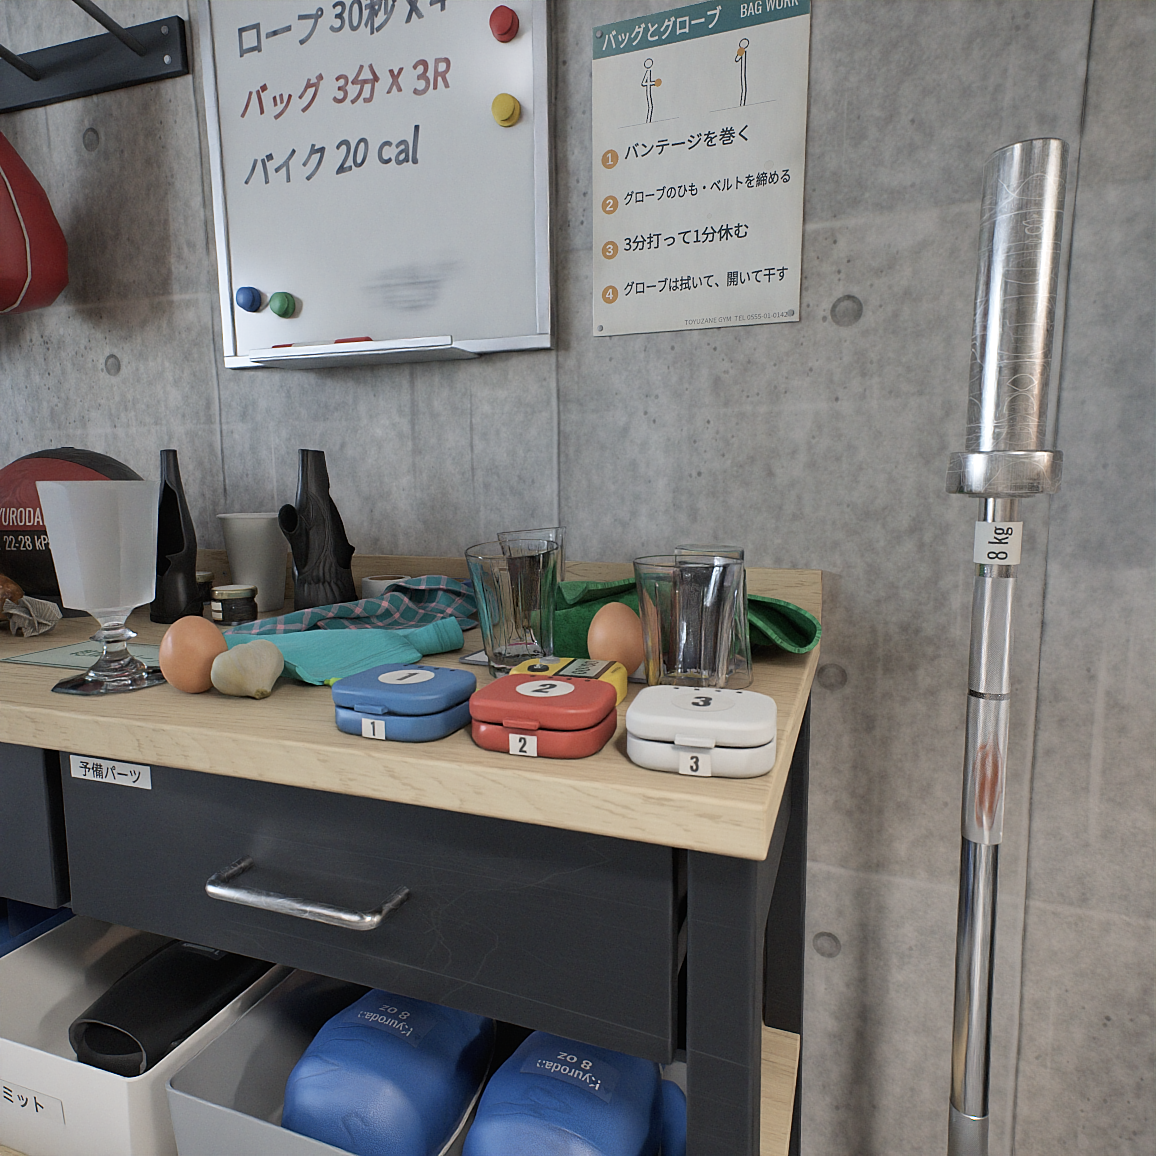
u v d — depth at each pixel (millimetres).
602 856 425
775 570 773
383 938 485
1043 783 725
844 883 800
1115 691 696
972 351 554
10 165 935
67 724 517
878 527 747
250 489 1006
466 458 892
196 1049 648
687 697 430
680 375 796
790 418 763
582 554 857
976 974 596
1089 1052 740
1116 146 650
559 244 824
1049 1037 750
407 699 442
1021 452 525
